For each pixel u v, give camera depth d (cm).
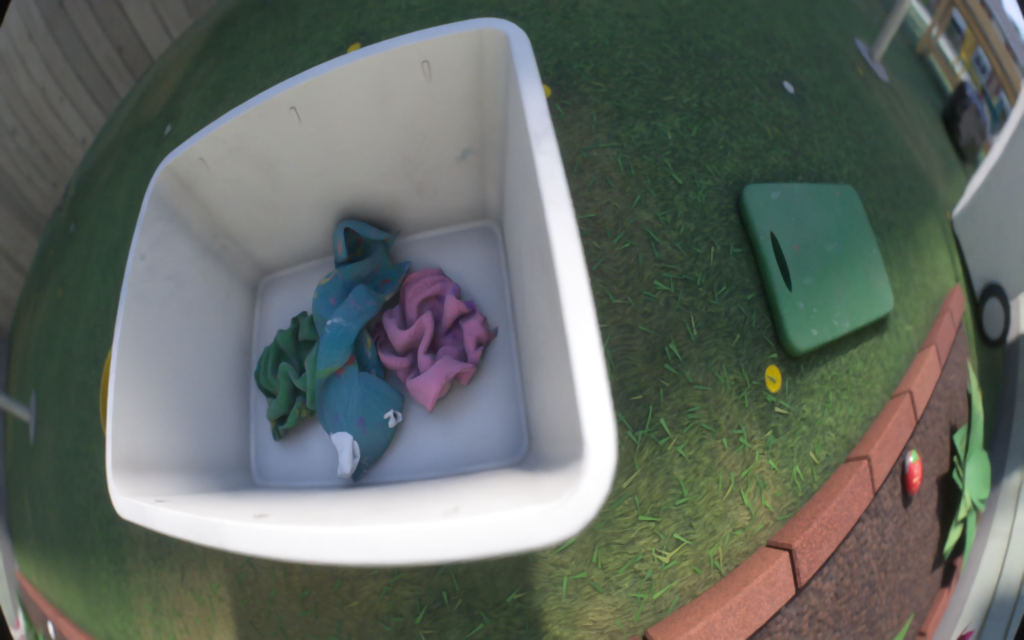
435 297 46.3
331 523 18.3
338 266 47.4
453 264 48.8
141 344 24.4
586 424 18.6
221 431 36.2
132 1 51.2
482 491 25.6
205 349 35.6
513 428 42.5
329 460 41.6
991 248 30.9
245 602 35.2
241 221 39.0
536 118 24.6
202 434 32.6
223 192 34.3
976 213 36.6
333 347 36.8
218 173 31.8
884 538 30.3
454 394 43.8
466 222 50.1
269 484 40.3
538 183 23.2
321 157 35.7
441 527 17.2
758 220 47.4
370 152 37.1
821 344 41.7
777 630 29.8
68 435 39.7
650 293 47.2
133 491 18.9
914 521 29.4
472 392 43.9
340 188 40.1
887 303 42.7
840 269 44.8
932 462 31.7
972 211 38.6
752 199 48.5
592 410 18.8
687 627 30.4
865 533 31.4
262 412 43.3
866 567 29.6
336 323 37.7
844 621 27.7
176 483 26.0
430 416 43.1
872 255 45.6
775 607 28.7
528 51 27.0
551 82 59.0
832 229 47.1
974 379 26.6
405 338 42.0
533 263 28.2
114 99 73.7
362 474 40.8
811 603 30.0
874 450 32.7
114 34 53.0
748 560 35.4
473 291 47.6
